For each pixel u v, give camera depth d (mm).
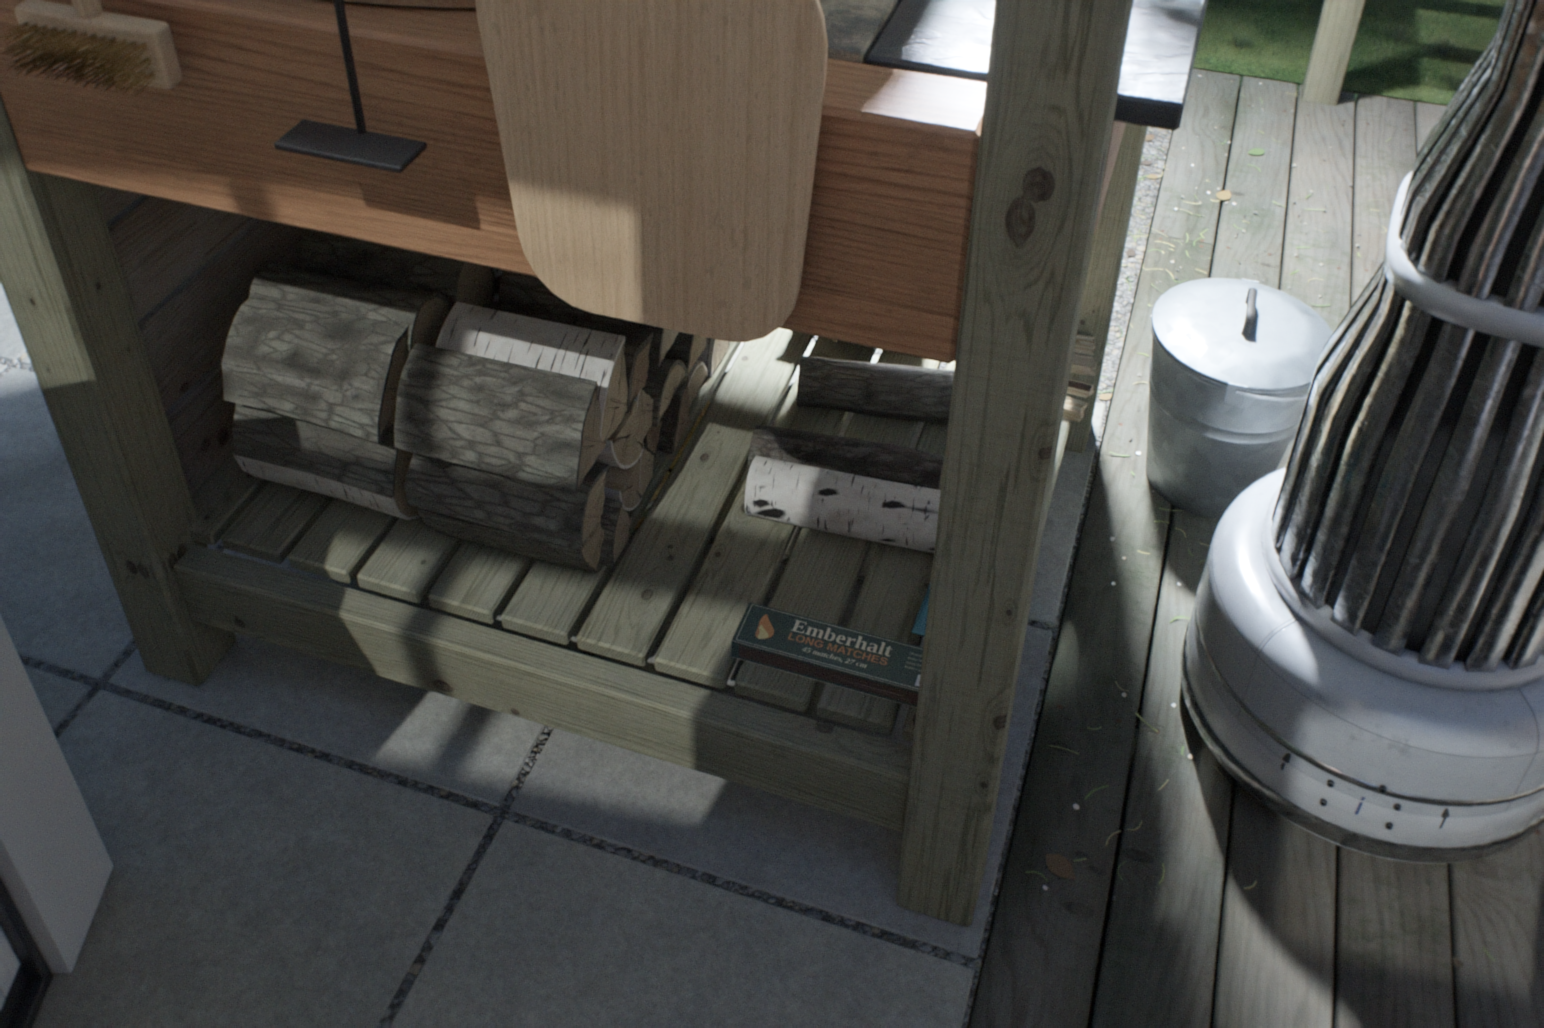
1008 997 1524
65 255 1468
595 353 1619
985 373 1143
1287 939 1578
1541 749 1510
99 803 1710
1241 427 1959
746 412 1931
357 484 1697
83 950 1563
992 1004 1518
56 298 1483
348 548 1730
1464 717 1501
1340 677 1542
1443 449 1406
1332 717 1545
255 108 1246
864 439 1888
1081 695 1840
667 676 1862
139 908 1602
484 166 1198
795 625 1598
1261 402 1924
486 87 1151
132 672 1866
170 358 1704
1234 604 1645
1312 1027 1500
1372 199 2793
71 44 1167
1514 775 1528
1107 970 1549
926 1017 1505
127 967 1548
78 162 1361
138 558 1716
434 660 1665
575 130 1091
